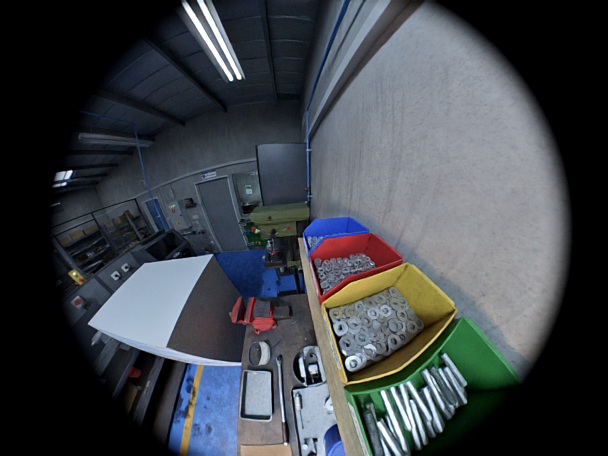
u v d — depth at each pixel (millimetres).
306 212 865
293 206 918
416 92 77
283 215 839
